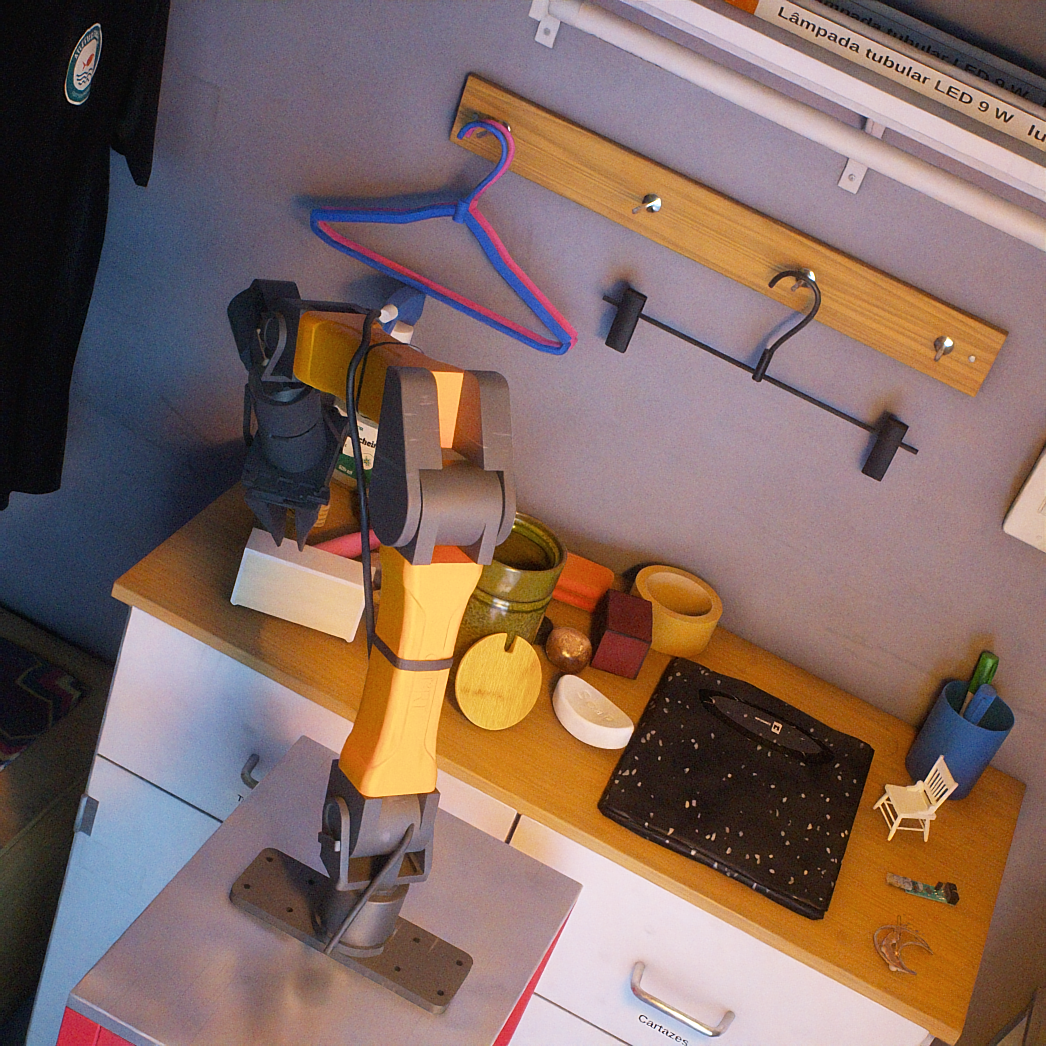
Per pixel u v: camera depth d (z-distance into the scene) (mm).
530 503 2079
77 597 2385
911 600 1968
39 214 1878
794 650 2047
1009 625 1942
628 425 1990
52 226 1909
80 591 2378
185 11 1945
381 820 1440
